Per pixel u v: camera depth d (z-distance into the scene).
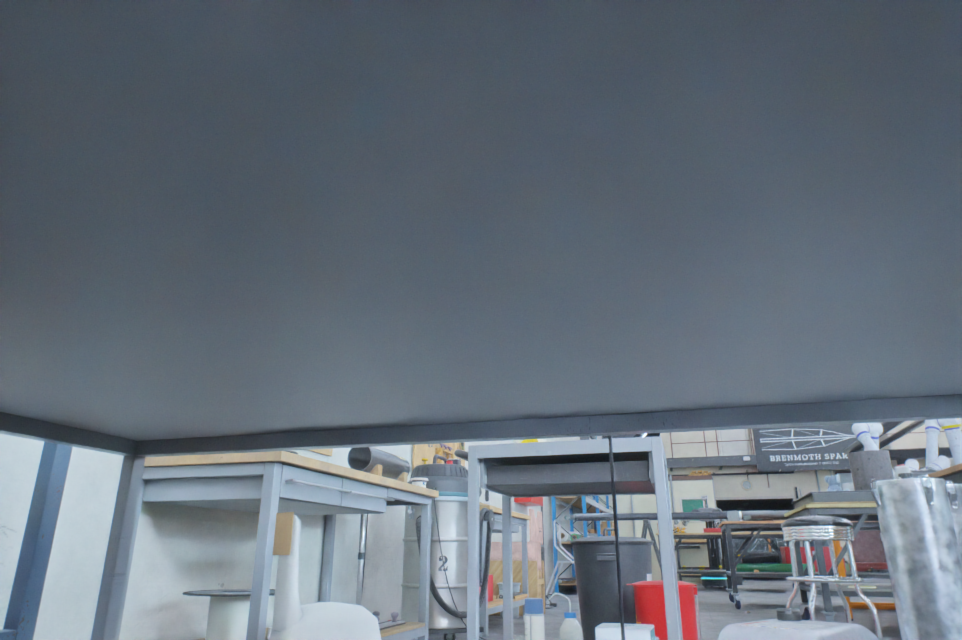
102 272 0.541
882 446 14.243
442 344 0.721
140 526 2.578
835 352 0.746
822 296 0.586
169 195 0.425
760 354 0.754
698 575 13.194
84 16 0.284
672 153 0.379
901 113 0.344
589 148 0.374
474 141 0.368
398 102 0.337
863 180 0.405
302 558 3.633
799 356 0.761
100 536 2.398
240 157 0.384
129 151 0.379
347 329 0.675
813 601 3.407
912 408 0.945
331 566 3.806
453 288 0.570
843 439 16.545
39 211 0.445
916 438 16.952
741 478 17.883
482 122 0.352
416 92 0.329
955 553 1.508
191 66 0.313
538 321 0.650
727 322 0.651
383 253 0.505
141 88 0.327
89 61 0.310
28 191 0.421
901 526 1.552
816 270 0.533
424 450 5.452
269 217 0.452
